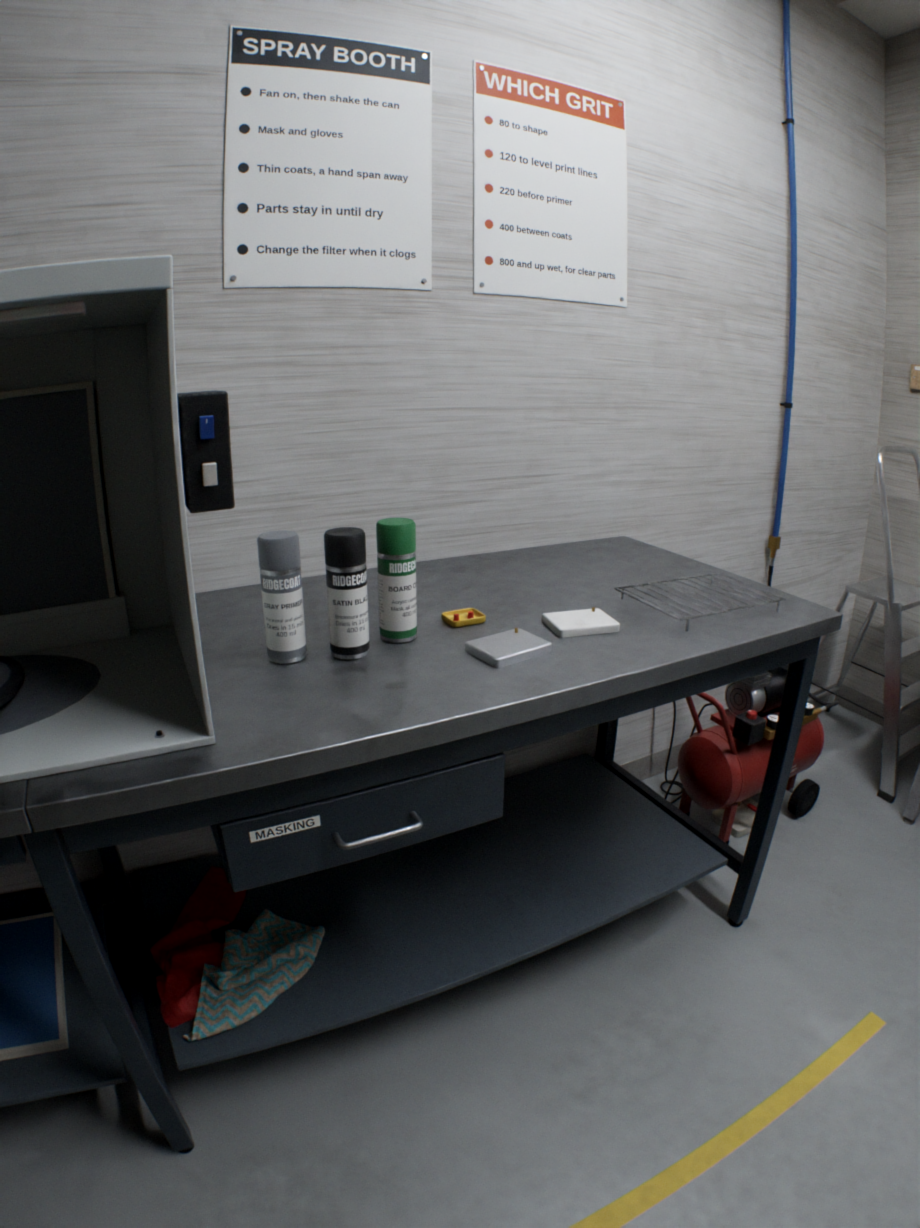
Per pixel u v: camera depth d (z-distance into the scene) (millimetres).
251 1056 1289
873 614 2618
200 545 1436
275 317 1355
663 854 1646
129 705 932
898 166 2015
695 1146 1055
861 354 2264
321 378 1442
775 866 1867
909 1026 1236
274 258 1307
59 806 723
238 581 1499
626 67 1491
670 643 1189
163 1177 978
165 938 1322
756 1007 1382
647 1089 1204
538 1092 1220
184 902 1467
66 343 1005
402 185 1368
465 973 1303
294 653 1102
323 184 1295
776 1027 1315
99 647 1131
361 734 896
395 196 1371
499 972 1554
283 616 1075
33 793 731
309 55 1171
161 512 1102
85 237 1124
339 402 1478
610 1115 1151
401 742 914
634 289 1725
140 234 1173
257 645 1179
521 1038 1361
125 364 1064
